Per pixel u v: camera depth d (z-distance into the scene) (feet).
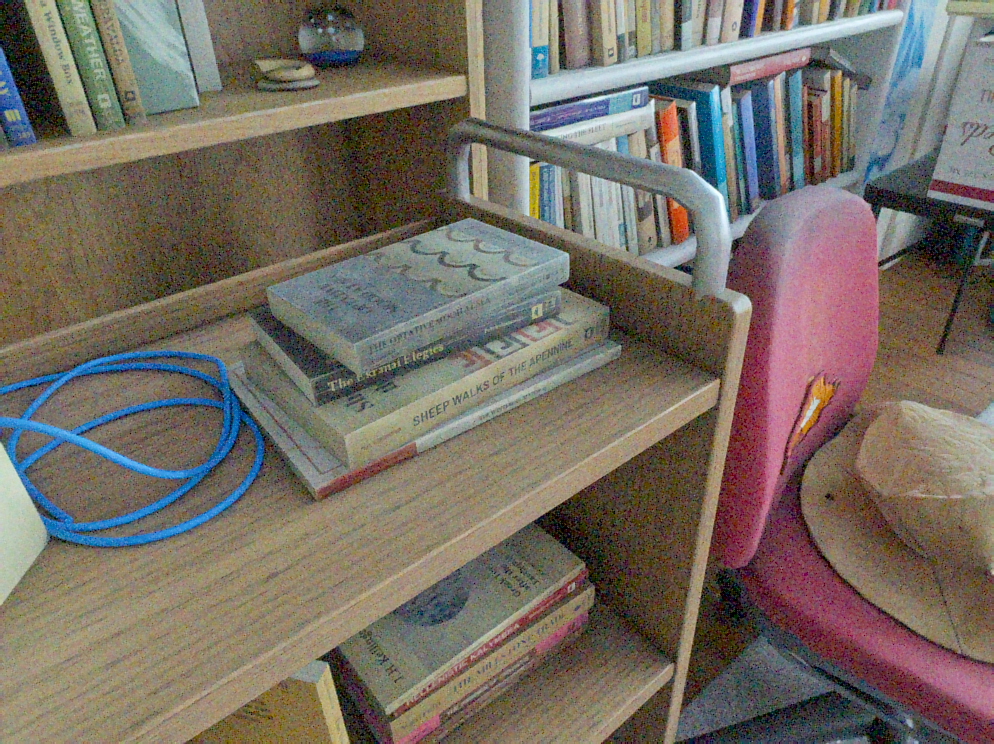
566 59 2.636
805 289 2.638
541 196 2.815
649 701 2.291
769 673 3.843
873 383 6.193
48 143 1.679
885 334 6.897
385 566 1.121
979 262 8.126
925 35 6.500
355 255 2.064
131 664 0.985
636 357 1.637
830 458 3.113
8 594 1.099
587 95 2.791
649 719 2.333
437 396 1.341
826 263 2.699
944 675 2.205
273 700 1.465
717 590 4.345
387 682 1.737
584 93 2.648
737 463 2.378
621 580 2.159
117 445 1.419
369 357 1.275
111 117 1.770
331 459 1.303
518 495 1.251
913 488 2.496
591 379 1.564
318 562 1.134
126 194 2.582
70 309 2.618
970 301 7.429
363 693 1.893
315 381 1.278
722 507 2.478
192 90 1.942
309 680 1.392
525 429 1.416
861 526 2.783
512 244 1.612
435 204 2.199
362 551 1.150
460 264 1.526
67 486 1.317
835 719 3.174
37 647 1.015
